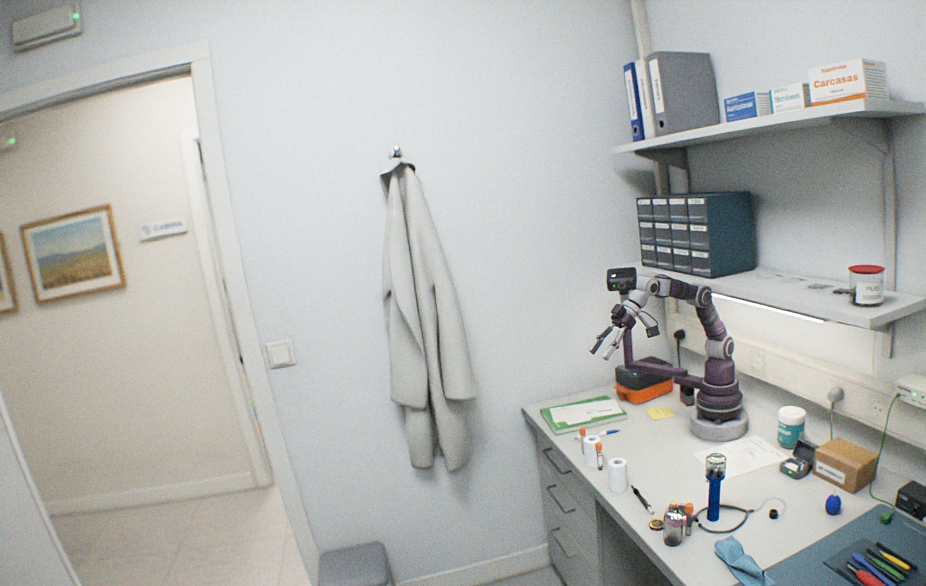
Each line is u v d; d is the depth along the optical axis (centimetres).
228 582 201.1
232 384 273.2
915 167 81.9
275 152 147.9
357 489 171.9
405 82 153.0
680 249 141.3
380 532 176.7
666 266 150.1
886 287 93.6
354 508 172.8
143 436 266.6
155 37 132.7
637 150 155.8
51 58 125.1
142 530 244.3
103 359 254.5
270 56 142.3
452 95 157.0
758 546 87.3
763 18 111.6
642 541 98.1
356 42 147.4
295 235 153.5
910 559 70.2
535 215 169.8
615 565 138.1
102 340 252.9
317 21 143.5
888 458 97.8
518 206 168.0
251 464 284.3
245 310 152.4
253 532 240.1
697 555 89.5
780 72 111.7
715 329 126.3
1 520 123.3
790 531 88.7
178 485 274.7
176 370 265.7
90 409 256.6
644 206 160.5
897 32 77.2
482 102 159.5
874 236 95.7
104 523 251.3
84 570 206.7
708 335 129.3
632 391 162.0
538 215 170.0
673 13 146.0
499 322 173.2
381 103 152.6
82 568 208.3
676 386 170.2
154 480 271.9
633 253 180.5
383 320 164.2
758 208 131.8
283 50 142.9
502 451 181.8
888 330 94.5
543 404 174.6
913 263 86.7
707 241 128.7
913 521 78.9
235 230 147.8
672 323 178.0
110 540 234.2
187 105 244.1
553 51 161.7
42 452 252.3
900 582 66.0
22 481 140.6
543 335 177.7
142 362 260.4
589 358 183.4
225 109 142.0
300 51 144.1
